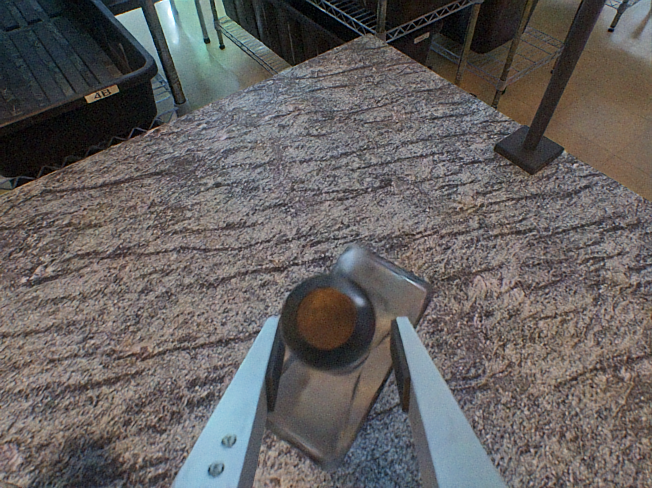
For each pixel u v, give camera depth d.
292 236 0.488
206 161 0.563
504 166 0.547
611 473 0.343
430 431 0.105
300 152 0.570
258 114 0.619
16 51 1.156
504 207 0.507
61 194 0.533
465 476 0.093
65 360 0.407
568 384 0.384
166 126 0.607
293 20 1.715
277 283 0.452
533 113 1.955
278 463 0.351
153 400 0.383
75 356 0.409
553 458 0.350
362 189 0.529
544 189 0.523
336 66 0.687
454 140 0.578
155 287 0.452
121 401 0.383
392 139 0.582
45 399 0.386
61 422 0.374
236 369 0.398
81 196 0.530
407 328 0.148
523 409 0.373
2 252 0.482
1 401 0.385
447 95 0.637
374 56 0.702
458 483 0.091
